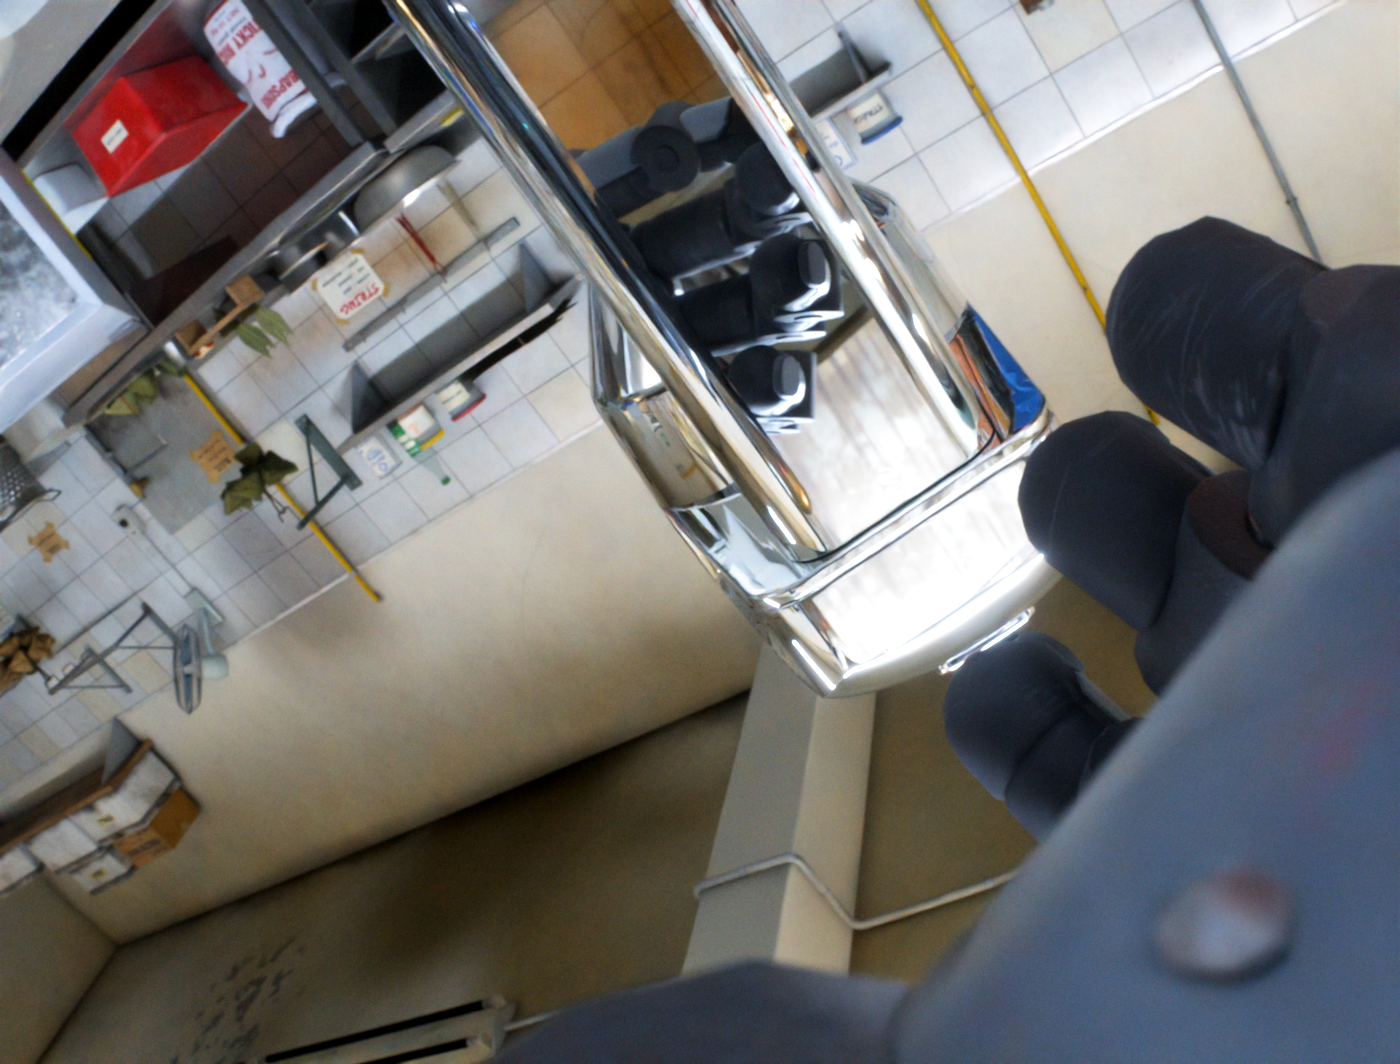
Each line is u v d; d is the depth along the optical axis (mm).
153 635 4400
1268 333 67
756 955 2335
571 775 4205
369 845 4810
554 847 3834
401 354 3485
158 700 4606
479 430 3575
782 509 175
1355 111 2550
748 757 3002
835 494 174
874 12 2689
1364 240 2709
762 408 167
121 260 3502
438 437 3391
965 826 2686
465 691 4194
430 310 3383
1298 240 2751
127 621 4391
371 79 2481
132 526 4055
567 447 3543
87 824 4702
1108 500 90
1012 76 2701
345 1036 3470
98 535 4173
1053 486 94
